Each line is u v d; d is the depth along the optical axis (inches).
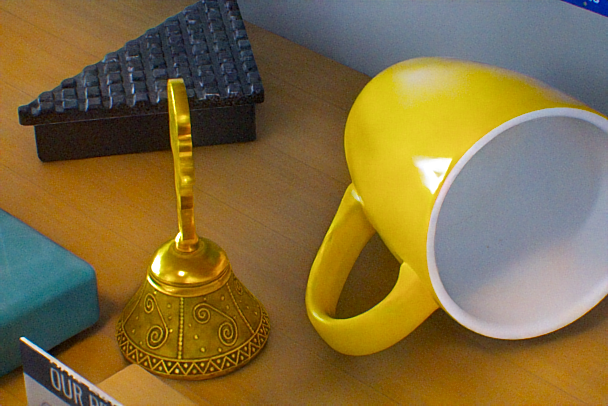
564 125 24.04
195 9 29.93
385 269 24.99
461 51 28.04
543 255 24.38
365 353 22.72
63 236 25.85
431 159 21.98
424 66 24.20
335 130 28.46
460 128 21.91
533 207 25.04
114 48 31.10
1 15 32.32
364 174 23.79
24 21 32.09
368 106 24.41
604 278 23.29
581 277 23.60
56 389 19.17
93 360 23.24
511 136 25.56
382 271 24.95
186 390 22.66
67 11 32.43
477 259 24.82
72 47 31.16
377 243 25.57
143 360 22.88
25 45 31.25
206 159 27.72
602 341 23.44
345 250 24.34
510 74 23.13
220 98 27.38
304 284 24.69
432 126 22.39
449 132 22.01
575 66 26.33
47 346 23.03
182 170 21.48
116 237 25.81
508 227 25.17
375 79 25.05
